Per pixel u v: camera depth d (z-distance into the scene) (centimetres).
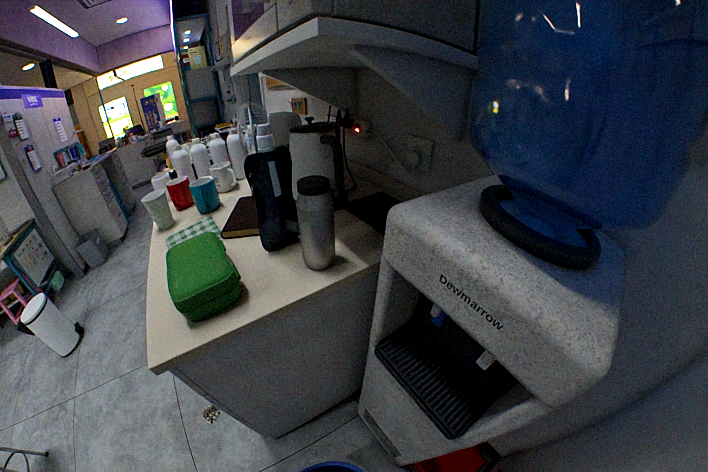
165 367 32.8
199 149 71.5
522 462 52.3
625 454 17.8
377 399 63.3
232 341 40.0
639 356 24.3
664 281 18.7
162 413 91.0
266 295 42.6
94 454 66.6
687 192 11.8
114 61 263.9
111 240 196.8
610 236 26.9
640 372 24.0
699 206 10.5
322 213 38.5
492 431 26.4
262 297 42.3
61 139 142.5
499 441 69.0
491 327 21.8
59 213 139.2
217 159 77.2
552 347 16.0
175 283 35.4
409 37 22.7
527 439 56.4
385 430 69.8
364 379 66.5
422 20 23.9
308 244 42.8
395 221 29.2
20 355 94.3
